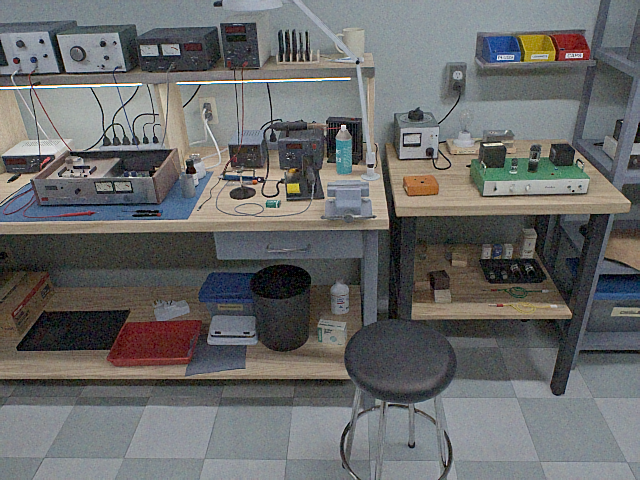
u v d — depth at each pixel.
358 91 2.186
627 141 1.822
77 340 2.311
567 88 2.149
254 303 2.142
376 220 1.685
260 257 1.780
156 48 1.848
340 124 2.032
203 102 2.226
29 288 2.448
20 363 2.201
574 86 2.145
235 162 2.052
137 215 1.742
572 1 1.993
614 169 1.887
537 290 2.124
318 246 1.751
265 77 1.872
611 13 2.008
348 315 2.397
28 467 2.003
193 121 2.273
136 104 2.246
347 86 2.177
